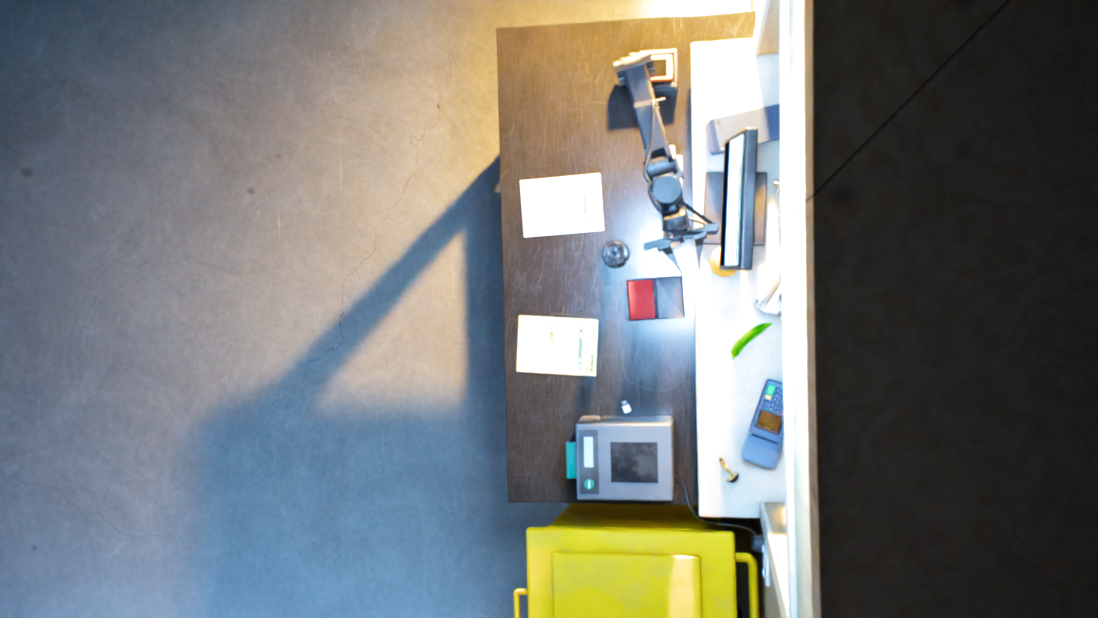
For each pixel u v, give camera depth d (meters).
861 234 1.066
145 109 3.883
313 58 3.770
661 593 2.727
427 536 3.768
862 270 1.068
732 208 2.344
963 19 1.043
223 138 3.838
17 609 4.044
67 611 4.011
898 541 1.072
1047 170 1.036
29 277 3.986
